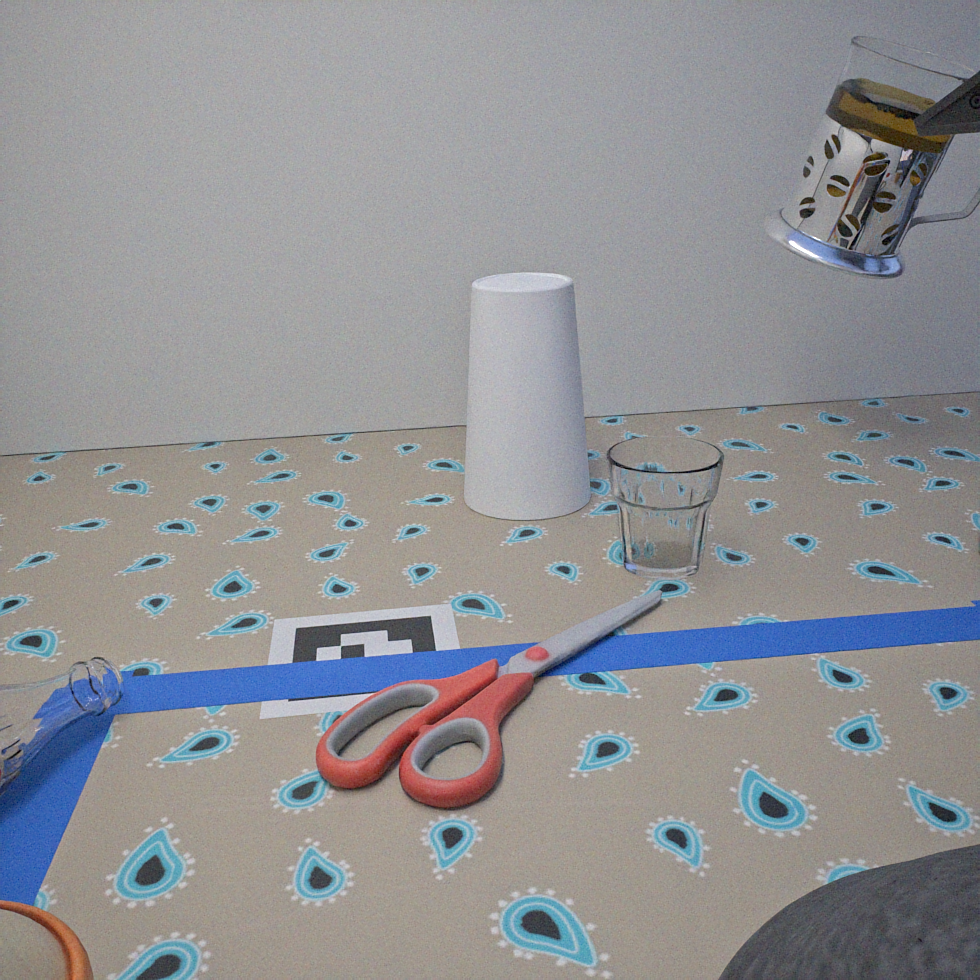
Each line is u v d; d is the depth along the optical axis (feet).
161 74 2.365
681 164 2.572
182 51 2.353
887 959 0.807
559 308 2.010
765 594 1.763
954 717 1.402
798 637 1.618
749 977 0.950
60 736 1.429
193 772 1.341
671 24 2.454
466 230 2.568
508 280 2.101
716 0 2.447
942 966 0.771
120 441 2.657
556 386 2.045
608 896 1.107
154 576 1.915
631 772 1.309
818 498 2.173
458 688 1.446
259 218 2.501
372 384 2.680
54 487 2.397
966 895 0.829
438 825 1.225
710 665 1.549
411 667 1.570
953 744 1.344
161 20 2.326
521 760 1.341
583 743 1.371
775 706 1.440
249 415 2.672
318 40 2.377
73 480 2.439
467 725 1.369
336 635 1.674
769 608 1.715
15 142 2.381
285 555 1.985
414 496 2.263
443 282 2.608
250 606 1.785
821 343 2.784
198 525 2.146
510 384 2.031
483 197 2.545
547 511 2.108
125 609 1.791
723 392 2.802
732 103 2.534
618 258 2.638
